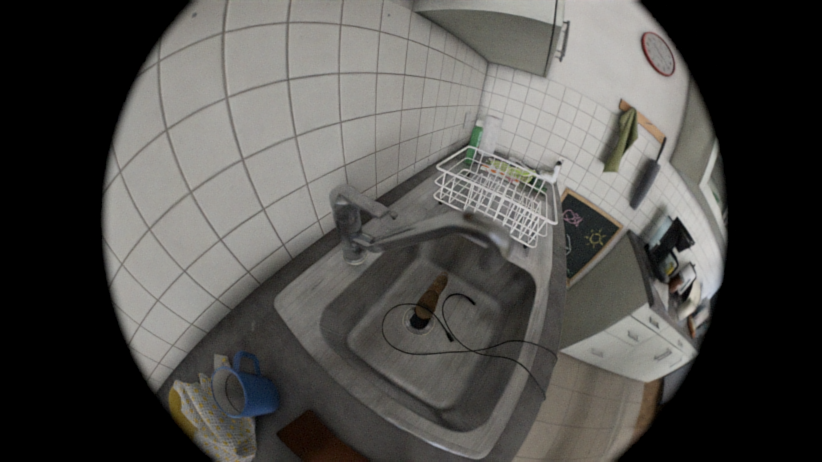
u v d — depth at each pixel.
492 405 0.190
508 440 0.123
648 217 0.503
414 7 0.244
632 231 0.626
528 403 0.173
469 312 0.489
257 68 0.130
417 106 0.486
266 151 0.216
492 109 0.900
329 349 0.238
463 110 0.774
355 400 0.183
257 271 0.279
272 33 0.109
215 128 0.125
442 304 0.505
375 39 0.249
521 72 0.672
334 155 0.344
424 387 0.326
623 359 0.438
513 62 0.566
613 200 0.671
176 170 0.090
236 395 0.098
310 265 0.356
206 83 0.078
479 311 0.492
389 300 0.499
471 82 0.695
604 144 0.583
